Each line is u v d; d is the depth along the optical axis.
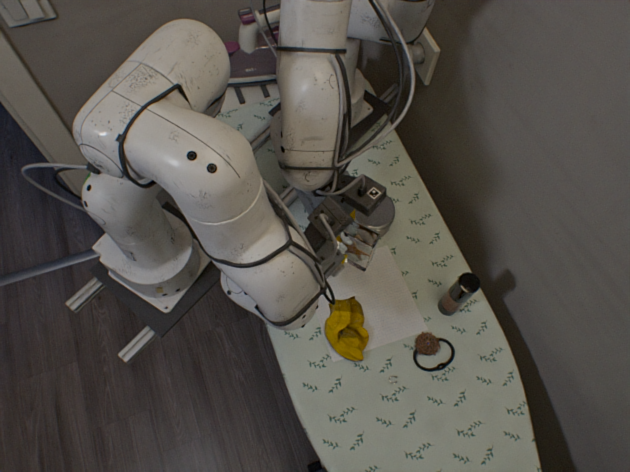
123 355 0.780
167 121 0.391
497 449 0.760
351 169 0.969
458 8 0.778
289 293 0.497
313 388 0.790
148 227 0.651
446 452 0.756
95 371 1.633
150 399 1.602
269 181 0.951
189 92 0.439
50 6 0.915
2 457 1.513
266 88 1.065
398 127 1.139
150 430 1.563
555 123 0.653
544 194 0.719
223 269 0.502
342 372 0.802
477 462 0.752
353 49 0.820
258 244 0.477
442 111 0.925
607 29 0.535
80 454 1.525
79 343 1.670
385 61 1.096
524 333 0.891
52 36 0.976
